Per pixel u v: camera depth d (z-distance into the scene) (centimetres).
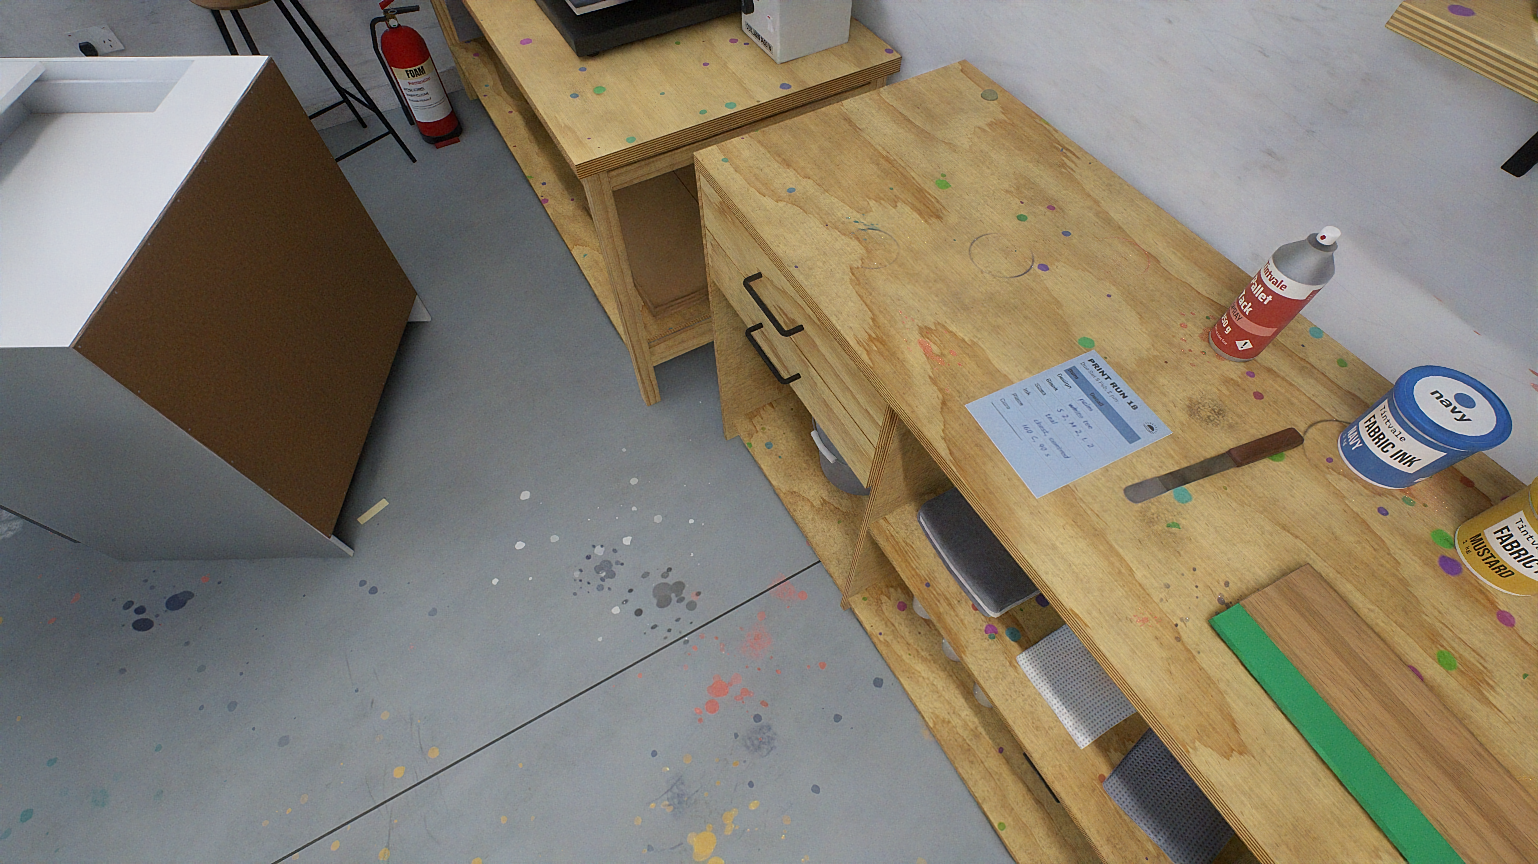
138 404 114.8
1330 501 80.0
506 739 148.9
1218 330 90.6
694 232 194.2
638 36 145.5
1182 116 100.6
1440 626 72.2
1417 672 69.6
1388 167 81.5
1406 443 75.2
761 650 159.3
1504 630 71.9
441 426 192.5
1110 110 110.4
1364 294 89.5
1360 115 81.7
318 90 257.6
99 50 218.7
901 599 156.7
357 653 158.7
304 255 154.8
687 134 133.1
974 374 89.9
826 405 110.5
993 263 101.0
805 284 98.6
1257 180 95.1
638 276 184.9
